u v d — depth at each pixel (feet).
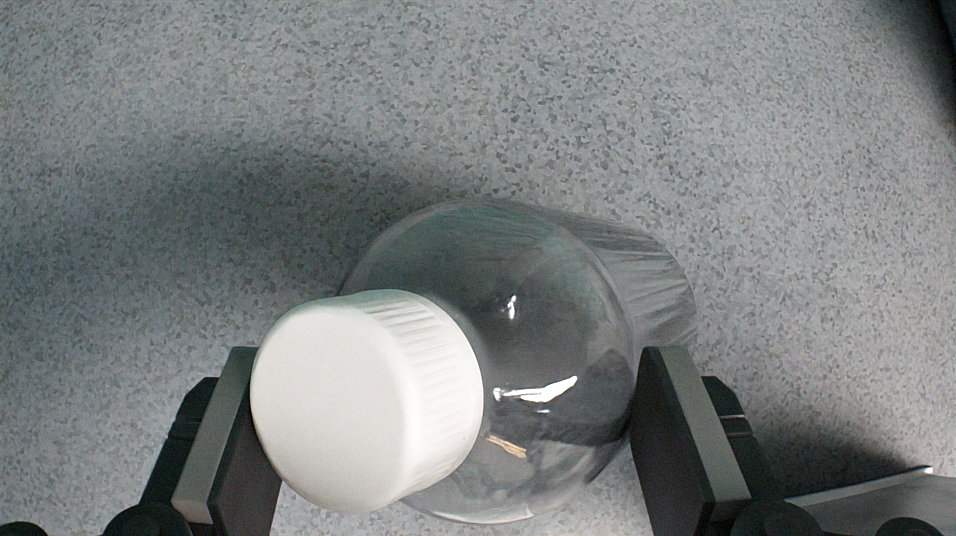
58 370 0.746
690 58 0.923
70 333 0.755
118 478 0.741
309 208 0.821
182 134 0.810
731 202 0.900
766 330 0.882
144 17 0.823
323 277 0.812
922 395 0.908
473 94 0.870
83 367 0.752
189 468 0.278
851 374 0.893
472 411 0.319
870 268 0.921
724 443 0.304
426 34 0.873
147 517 0.242
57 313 0.756
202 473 0.277
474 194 0.851
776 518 0.253
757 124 0.924
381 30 0.865
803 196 0.919
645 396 0.374
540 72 0.887
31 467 0.722
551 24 0.900
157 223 0.791
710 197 0.896
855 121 0.953
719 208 0.896
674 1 0.934
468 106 0.866
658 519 0.339
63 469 0.730
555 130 0.878
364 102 0.848
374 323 0.288
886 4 1.004
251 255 0.803
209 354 0.780
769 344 0.880
